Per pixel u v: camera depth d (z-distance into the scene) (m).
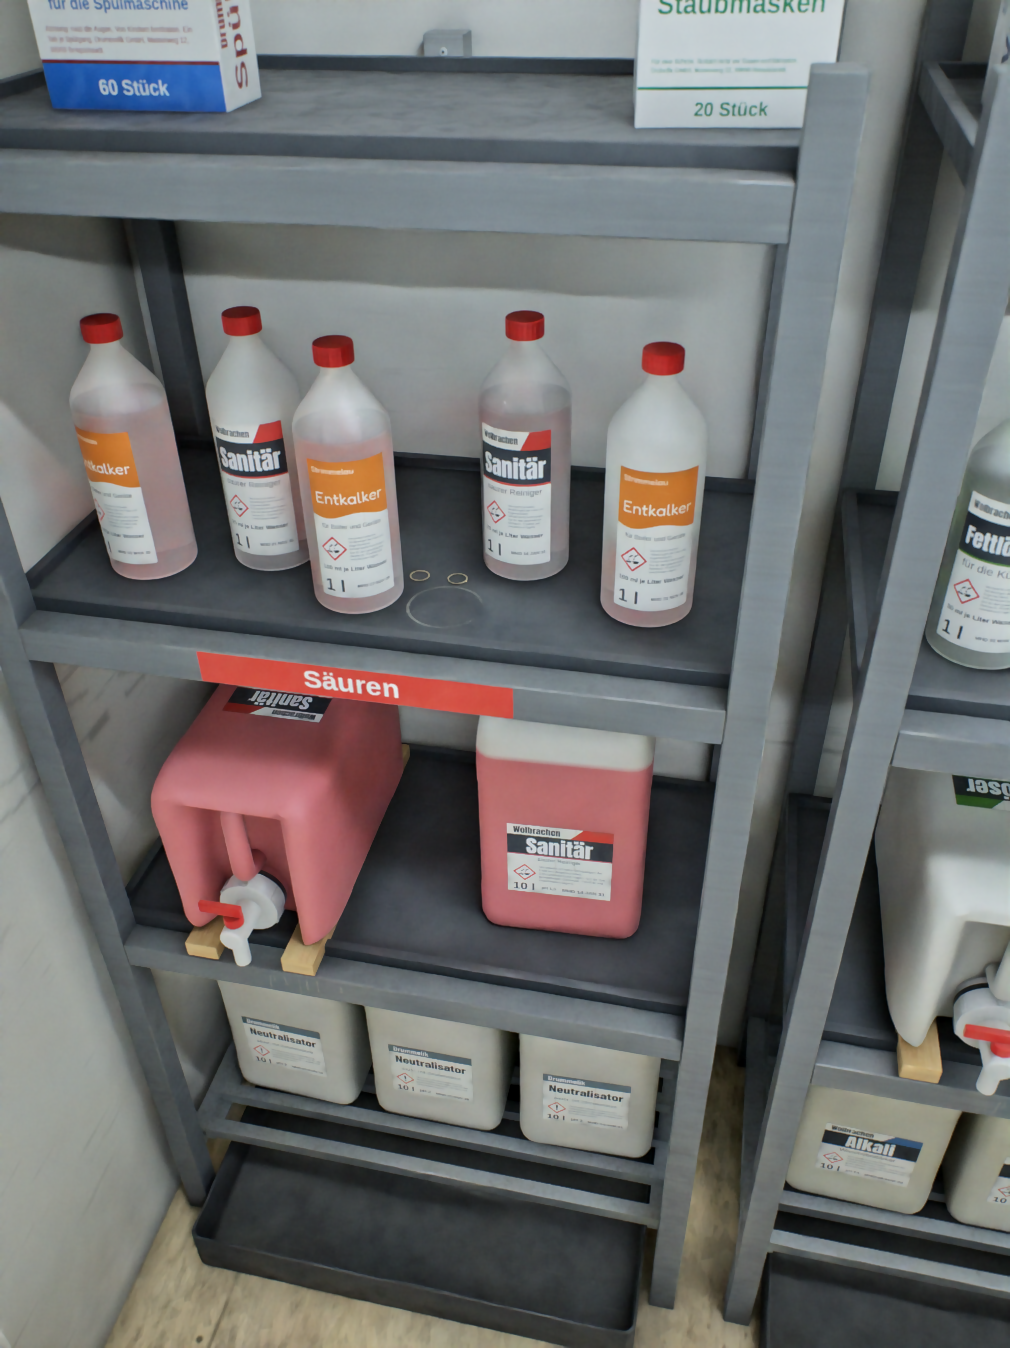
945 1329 1.535
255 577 1.122
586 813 1.200
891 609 0.846
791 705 1.467
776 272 1.117
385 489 1.002
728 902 1.068
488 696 0.982
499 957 1.302
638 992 1.244
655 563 0.989
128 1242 1.578
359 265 1.244
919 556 0.816
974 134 0.727
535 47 1.079
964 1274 1.445
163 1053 1.472
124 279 1.289
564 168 0.731
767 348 1.164
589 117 0.862
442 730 1.627
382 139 0.760
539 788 1.189
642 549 0.983
